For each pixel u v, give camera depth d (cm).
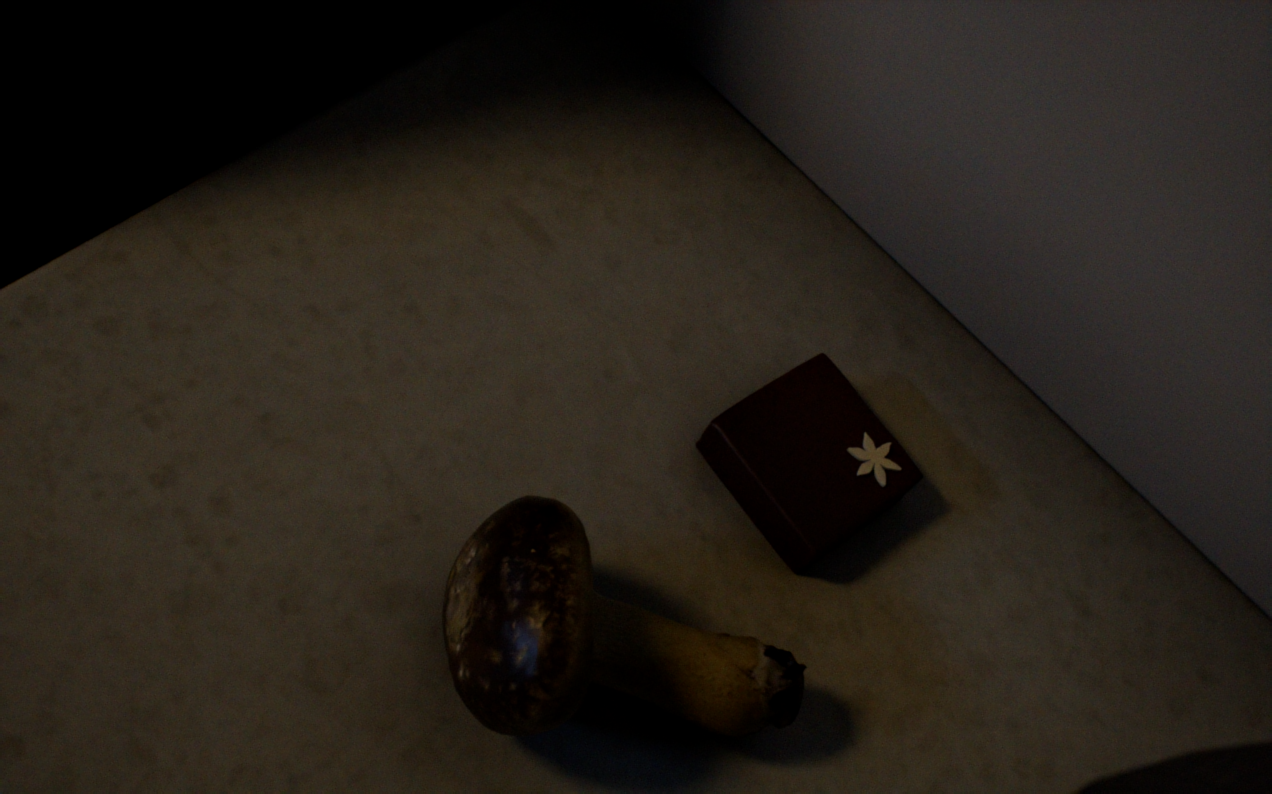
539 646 21.2
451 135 29.5
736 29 31.0
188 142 37.6
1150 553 29.4
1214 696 28.2
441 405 26.3
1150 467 29.5
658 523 26.4
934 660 26.7
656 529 26.4
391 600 24.2
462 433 26.2
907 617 27.0
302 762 22.5
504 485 25.9
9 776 21.2
